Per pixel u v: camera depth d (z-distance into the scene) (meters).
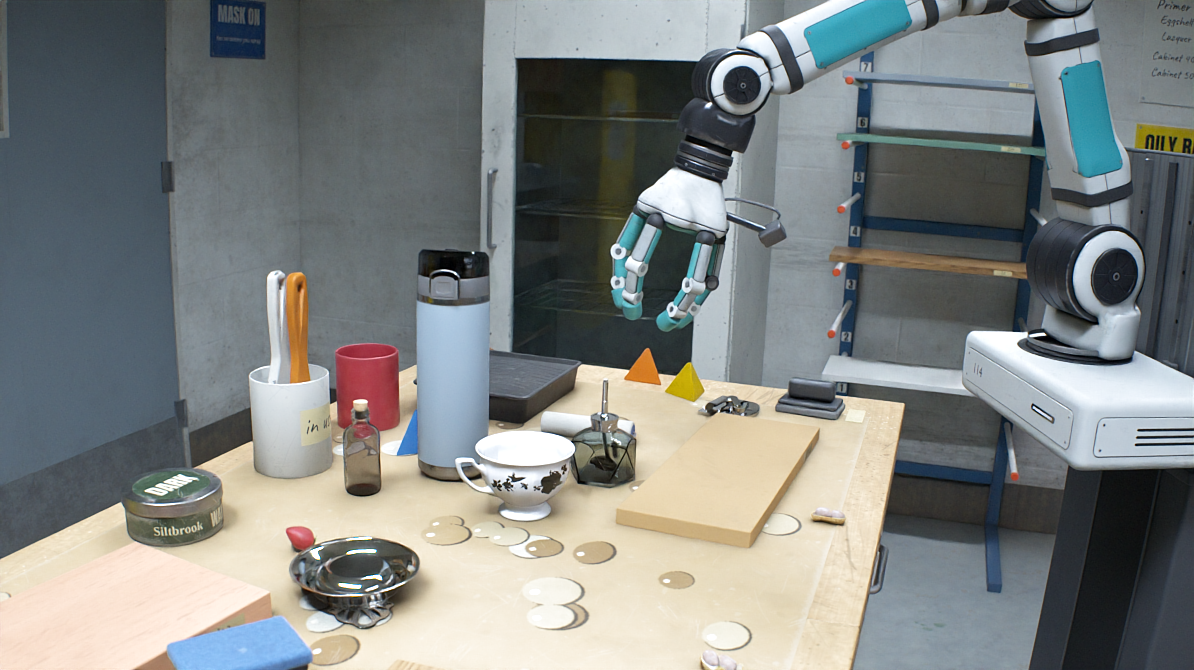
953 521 3.194
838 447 1.244
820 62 1.008
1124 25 2.704
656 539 0.962
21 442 2.598
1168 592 1.091
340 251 3.754
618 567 0.900
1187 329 1.082
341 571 0.812
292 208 3.734
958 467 3.126
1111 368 1.083
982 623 2.517
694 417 1.349
